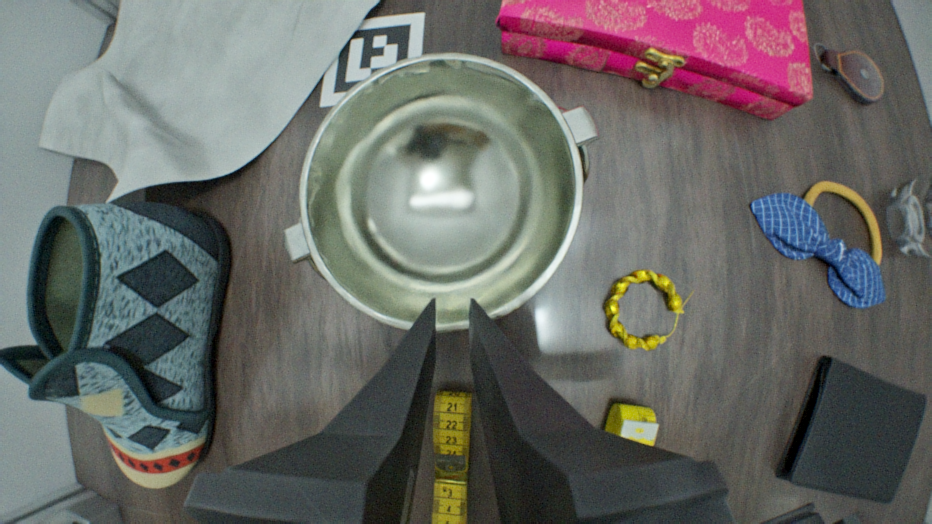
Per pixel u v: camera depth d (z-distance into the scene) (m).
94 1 0.226
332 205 0.166
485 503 0.195
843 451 0.157
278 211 0.221
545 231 0.163
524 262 0.166
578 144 0.136
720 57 0.160
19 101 0.191
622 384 0.192
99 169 0.247
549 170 0.162
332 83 0.223
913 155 0.174
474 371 0.105
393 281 0.175
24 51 0.185
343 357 0.210
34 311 0.124
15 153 0.195
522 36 0.190
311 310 0.214
